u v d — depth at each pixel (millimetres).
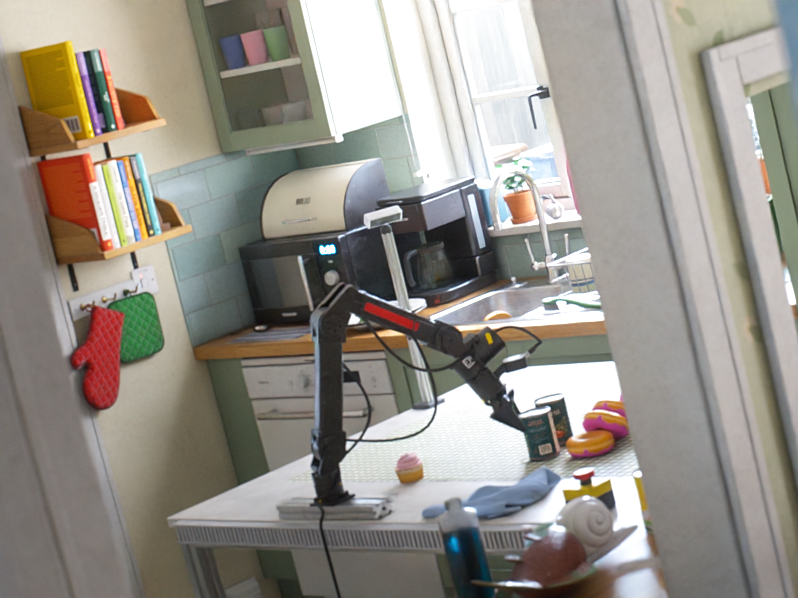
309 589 6630
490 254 6686
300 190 6796
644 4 2831
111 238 6276
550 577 3386
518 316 6045
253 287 6807
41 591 1874
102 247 6258
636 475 3692
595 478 4216
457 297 6550
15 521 1866
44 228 6346
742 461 2846
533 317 5978
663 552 2910
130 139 6669
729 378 2851
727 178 2938
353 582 6504
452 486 4622
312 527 4529
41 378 2037
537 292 6462
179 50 6873
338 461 4551
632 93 2813
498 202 6764
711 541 2858
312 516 4584
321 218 6693
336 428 4567
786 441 2951
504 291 6537
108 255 6241
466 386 5646
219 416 6762
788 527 2929
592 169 2871
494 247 6743
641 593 3358
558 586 3370
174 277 6714
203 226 6832
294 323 6786
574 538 3487
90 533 2049
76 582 2023
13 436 1881
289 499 4677
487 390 4670
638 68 2808
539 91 6742
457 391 5607
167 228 6473
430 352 6148
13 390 2010
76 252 6307
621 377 2912
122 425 6468
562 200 6742
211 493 6684
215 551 6656
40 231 6336
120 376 6493
